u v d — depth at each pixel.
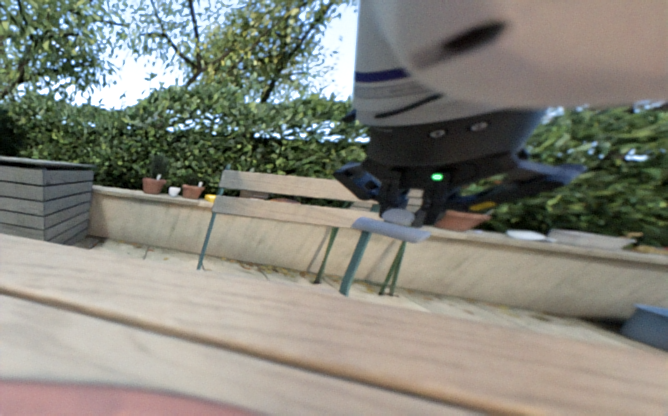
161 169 1.548
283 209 0.533
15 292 0.100
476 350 0.088
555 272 1.199
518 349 0.091
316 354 0.078
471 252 1.255
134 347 0.073
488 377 0.075
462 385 0.071
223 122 1.644
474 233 1.261
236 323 0.090
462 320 0.108
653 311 1.041
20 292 0.099
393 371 0.074
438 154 0.157
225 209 0.554
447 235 1.225
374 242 1.356
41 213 1.084
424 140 0.155
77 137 2.066
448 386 0.070
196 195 1.552
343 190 0.509
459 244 1.252
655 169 1.161
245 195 1.464
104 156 1.926
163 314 0.091
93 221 1.802
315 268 1.516
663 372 0.086
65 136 1.931
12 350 0.068
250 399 0.060
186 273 0.130
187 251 1.702
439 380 0.072
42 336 0.074
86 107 1.859
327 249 1.318
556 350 0.093
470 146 0.147
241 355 0.074
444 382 0.071
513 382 0.074
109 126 1.764
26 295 0.099
